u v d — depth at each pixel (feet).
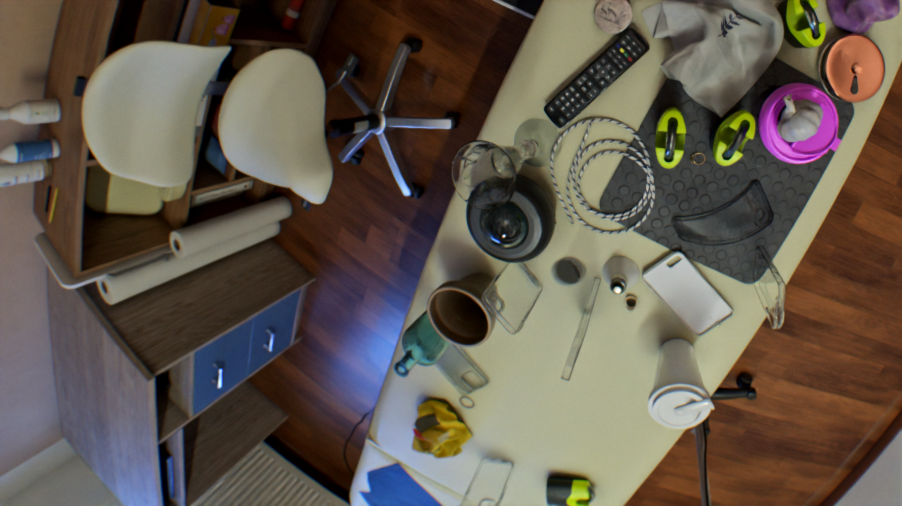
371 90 4.218
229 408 3.416
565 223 2.052
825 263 4.179
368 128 3.570
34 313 1.492
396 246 4.151
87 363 1.606
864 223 4.198
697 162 2.055
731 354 2.046
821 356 4.133
